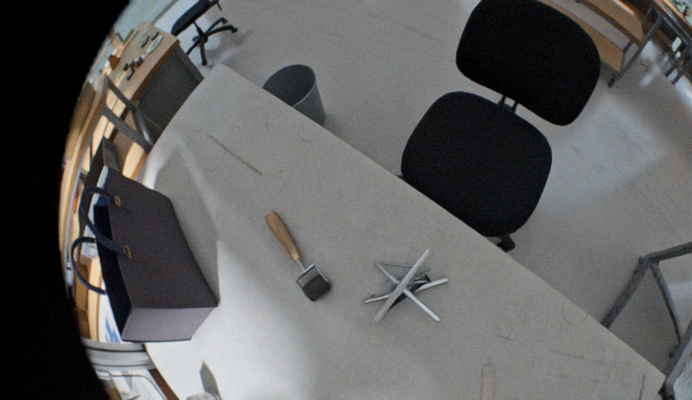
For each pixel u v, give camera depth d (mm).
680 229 1285
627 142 1431
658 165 1399
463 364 453
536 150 845
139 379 382
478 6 564
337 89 1484
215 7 1912
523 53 628
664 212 1314
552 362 448
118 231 265
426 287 479
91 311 404
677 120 1532
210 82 619
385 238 509
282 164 545
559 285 1221
